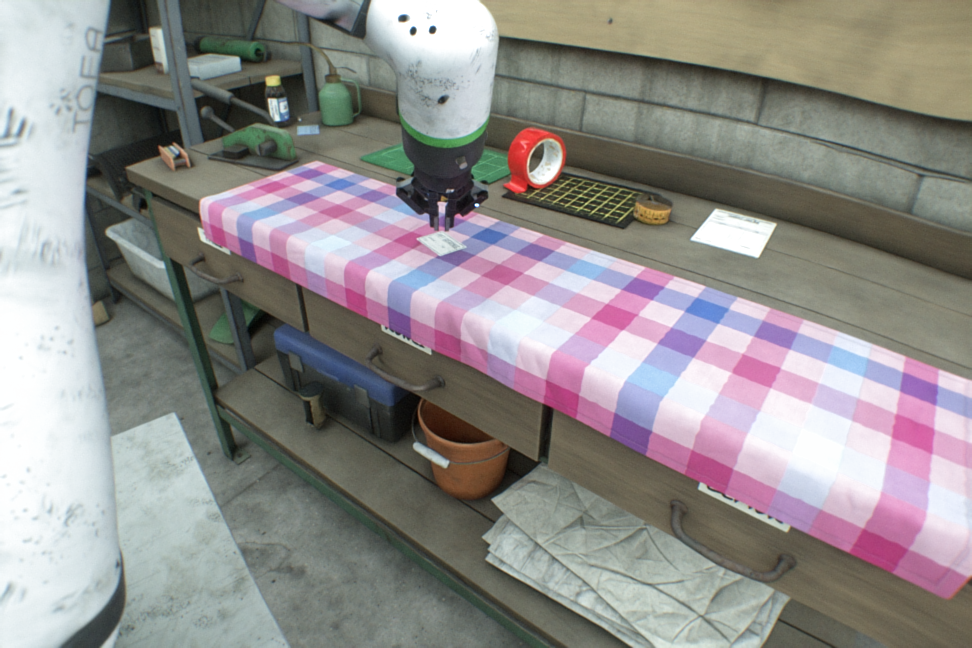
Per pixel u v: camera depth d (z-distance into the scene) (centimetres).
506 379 73.3
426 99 58.7
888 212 89.1
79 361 25.1
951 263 85.8
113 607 29.1
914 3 74.5
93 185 194.6
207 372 152.5
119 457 62.5
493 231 95.3
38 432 23.0
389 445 139.5
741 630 94.8
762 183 100.2
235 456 166.2
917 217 87.2
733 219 100.1
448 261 86.5
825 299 79.2
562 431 73.6
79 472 25.3
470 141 65.1
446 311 75.7
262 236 95.4
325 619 127.4
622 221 98.5
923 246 87.6
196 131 138.5
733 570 60.1
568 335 71.1
